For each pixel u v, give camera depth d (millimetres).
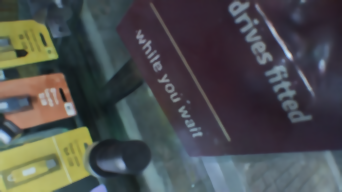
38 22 164
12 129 132
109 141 155
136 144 117
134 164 114
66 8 161
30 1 154
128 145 115
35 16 156
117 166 115
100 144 151
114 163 117
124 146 114
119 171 119
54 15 160
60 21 163
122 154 112
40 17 159
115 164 117
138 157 116
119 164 113
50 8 151
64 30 163
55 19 163
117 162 113
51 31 160
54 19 162
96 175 147
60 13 161
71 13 170
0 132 129
